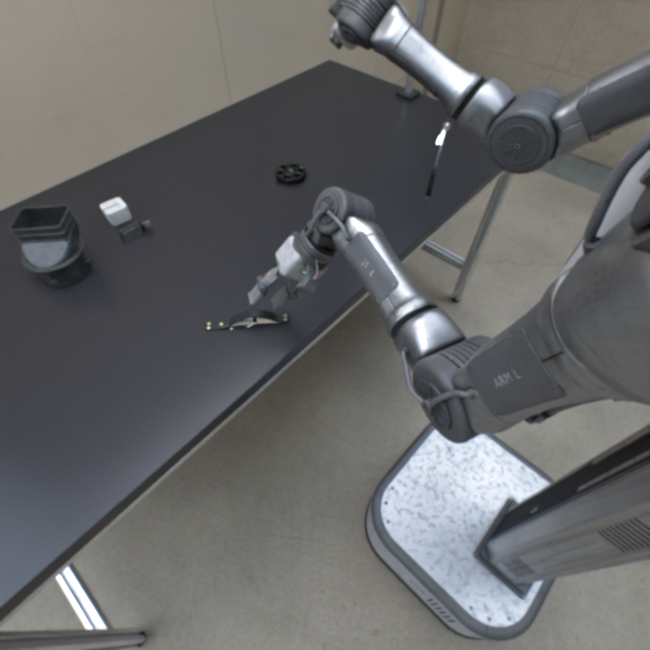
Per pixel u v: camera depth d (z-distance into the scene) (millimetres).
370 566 1186
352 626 1101
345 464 1362
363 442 1408
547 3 2142
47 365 726
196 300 817
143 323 782
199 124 1235
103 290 833
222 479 1333
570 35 2159
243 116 1265
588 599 1138
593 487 602
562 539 673
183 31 1213
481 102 593
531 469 1097
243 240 924
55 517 576
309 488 1316
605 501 563
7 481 606
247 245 914
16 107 1006
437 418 444
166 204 1002
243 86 1476
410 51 608
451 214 1007
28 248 794
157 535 1234
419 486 1070
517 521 863
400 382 1548
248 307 806
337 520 1259
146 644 1078
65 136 1123
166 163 1109
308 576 1170
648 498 490
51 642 703
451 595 927
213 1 1234
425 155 1134
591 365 207
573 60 2215
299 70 1638
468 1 2362
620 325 180
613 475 567
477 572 954
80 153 1175
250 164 1107
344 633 1092
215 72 1363
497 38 2388
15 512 580
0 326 777
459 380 386
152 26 1142
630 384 196
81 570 1179
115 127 1211
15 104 1001
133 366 725
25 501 589
